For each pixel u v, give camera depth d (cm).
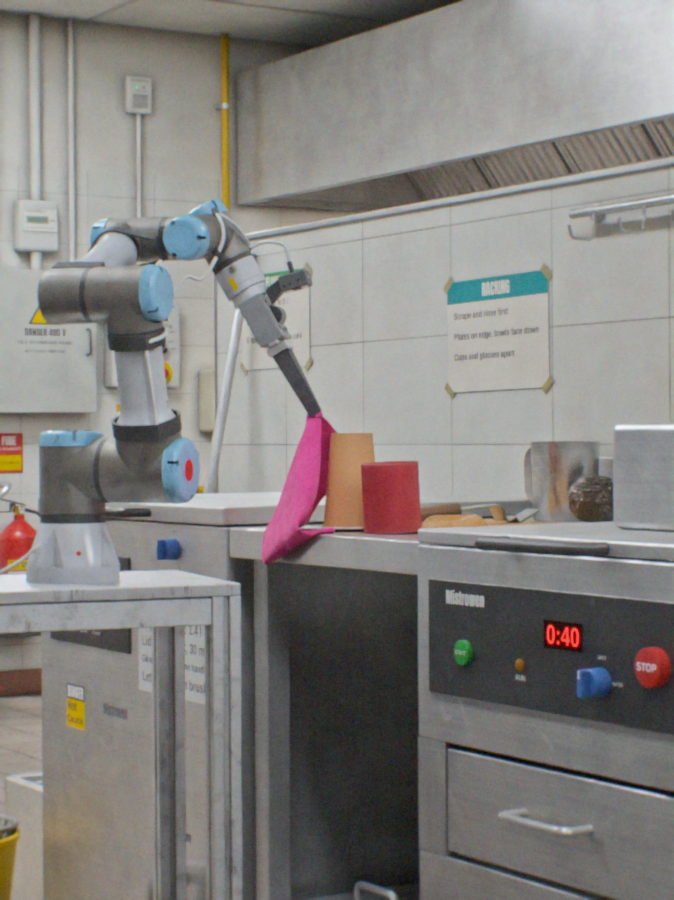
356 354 399.3
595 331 336.4
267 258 428.9
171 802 298.7
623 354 330.3
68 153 818.4
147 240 287.5
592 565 225.0
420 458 380.6
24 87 810.5
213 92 855.3
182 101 847.6
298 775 314.1
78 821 353.8
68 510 276.3
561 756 230.0
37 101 807.9
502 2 698.4
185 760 298.9
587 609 225.2
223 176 849.6
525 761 254.9
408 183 903.2
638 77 637.9
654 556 216.1
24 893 410.7
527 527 255.6
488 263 361.7
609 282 333.2
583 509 305.2
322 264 410.0
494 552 240.6
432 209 376.5
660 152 771.3
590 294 337.4
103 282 268.2
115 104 831.5
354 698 319.5
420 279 380.1
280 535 288.2
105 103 829.1
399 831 323.9
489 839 242.1
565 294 343.1
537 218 349.5
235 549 304.9
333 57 792.5
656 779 216.2
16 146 808.7
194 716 316.6
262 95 840.2
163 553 319.8
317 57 802.7
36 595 263.1
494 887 241.1
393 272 387.9
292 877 313.6
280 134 827.9
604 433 334.6
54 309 270.8
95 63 826.8
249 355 435.3
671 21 624.5
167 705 297.7
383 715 322.3
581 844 227.2
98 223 291.1
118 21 825.2
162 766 297.5
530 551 226.1
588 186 337.6
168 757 297.8
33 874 406.6
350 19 824.4
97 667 346.6
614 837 222.3
